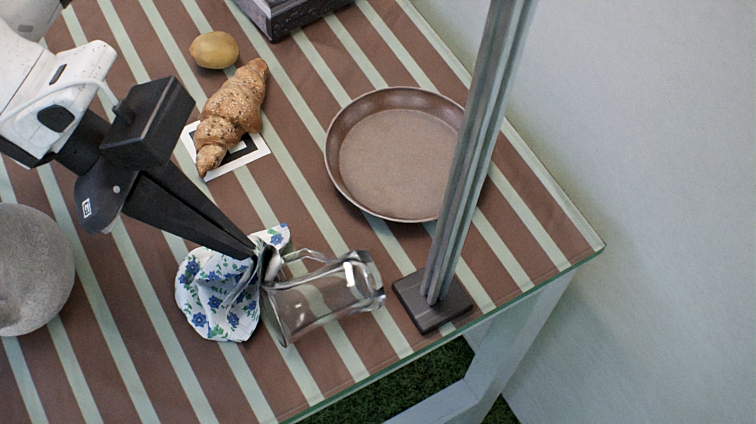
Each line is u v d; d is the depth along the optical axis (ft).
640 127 2.630
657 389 3.185
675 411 3.117
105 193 1.989
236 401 2.384
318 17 3.187
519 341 3.385
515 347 3.440
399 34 3.212
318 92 3.028
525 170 2.895
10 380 2.360
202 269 2.502
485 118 1.716
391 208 2.756
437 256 2.346
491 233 2.748
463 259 2.688
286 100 2.999
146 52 3.091
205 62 2.960
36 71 1.868
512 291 2.635
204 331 2.488
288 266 2.636
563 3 2.726
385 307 2.580
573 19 2.715
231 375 2.427
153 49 3.101
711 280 2.596
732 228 2.399
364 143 2.894
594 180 3.018
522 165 2.906
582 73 2.803
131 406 2.351
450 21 3.520
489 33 1.539
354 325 2.540
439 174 2.840
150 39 3.129
